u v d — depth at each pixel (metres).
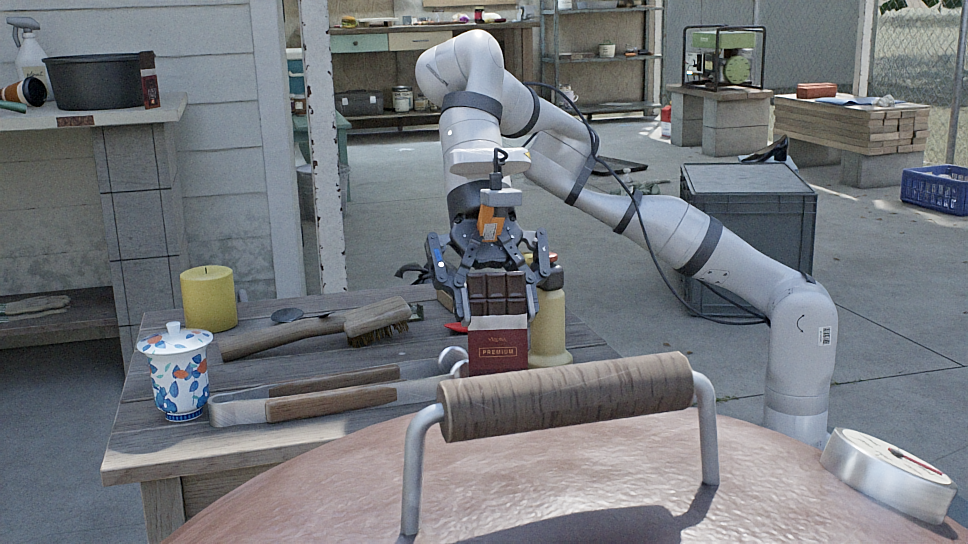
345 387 1.083
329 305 1.416
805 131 5.657
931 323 3.082
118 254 2.646
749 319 3.172
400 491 0.404
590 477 0.402
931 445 2.261
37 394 2.729
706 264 1.374
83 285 3.125
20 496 2.153
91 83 2.500
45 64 2.552
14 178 2.991
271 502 0.412
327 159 2.150
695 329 3.093
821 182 5.403
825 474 0.416
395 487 0.408
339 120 5.243
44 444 2.410
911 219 4.475
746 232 3.116
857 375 2.685
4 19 2.871
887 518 0.386
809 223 3.081
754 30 6.353
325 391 1.031
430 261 1.033
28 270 3.073
